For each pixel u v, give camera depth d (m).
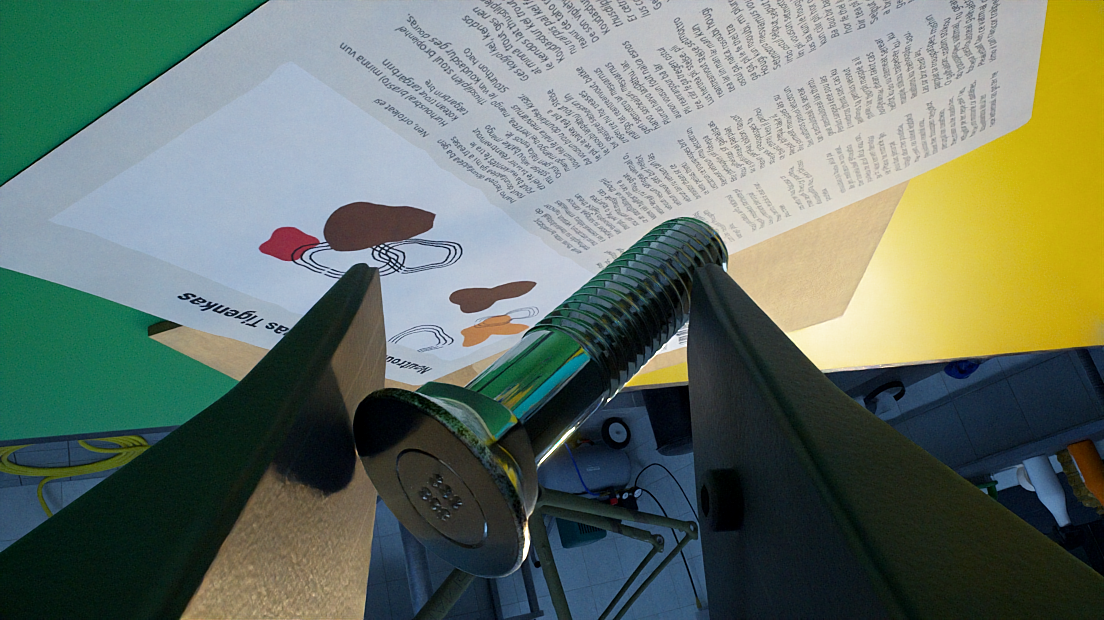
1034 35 0.240
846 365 0.588
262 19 0.169
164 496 0.055
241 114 0.194
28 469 2.889
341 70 0.188
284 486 0.062
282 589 0.062
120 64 0.172
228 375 0.327
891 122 0.266
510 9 0.183
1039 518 2.477
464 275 0.291
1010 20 0.230
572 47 0.200
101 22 0.161
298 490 0.065
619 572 4.061
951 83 0.252
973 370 2.512
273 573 0.060
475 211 0.259
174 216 0.225
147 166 0.203
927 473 0.058
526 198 0.258
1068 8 0.237
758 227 0.317
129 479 0.056
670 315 0.095
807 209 0.313
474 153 0.231
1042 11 0.230
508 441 0.073
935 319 0.529
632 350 0.089
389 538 3.614
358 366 0.082
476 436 0.068
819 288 0.403
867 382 2.569
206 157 0.205
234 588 0.053
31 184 0.199
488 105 0.213
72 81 0.173
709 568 0.086
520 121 0.222
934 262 0.421
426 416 0.069
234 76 0.182
